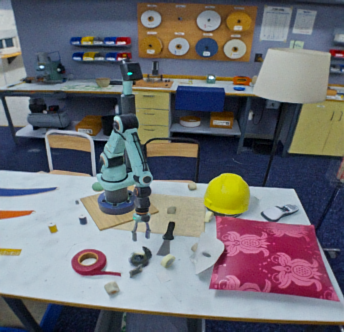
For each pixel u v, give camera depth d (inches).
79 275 37.46
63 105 152.15
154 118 126.13
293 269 34.96
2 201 51.88
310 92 52.70
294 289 33.33
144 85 119.99
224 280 34.35
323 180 115.15
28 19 125.79
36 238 43.51
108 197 48.11
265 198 54.99
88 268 37.14
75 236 44.29
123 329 54.69
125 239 44.07
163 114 124.58
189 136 153.86
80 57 127.29
